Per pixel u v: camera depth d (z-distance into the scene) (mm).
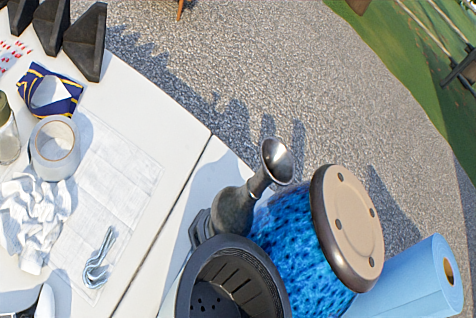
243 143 1602
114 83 669
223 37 1957
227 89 1749
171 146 617
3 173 571
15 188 544
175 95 1679
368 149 1766
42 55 691
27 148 539
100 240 535
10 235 525
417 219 1594
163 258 533
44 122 559
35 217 533
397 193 1654
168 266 528
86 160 589
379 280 395
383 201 1599
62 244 528
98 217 549
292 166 325
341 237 315
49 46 663
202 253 323
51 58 688
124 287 512
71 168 553
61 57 691
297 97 1828
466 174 2001
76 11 1913
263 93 1784
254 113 1702
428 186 1762
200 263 319
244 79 1808
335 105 1881
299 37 2159
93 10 604
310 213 363
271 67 1908
